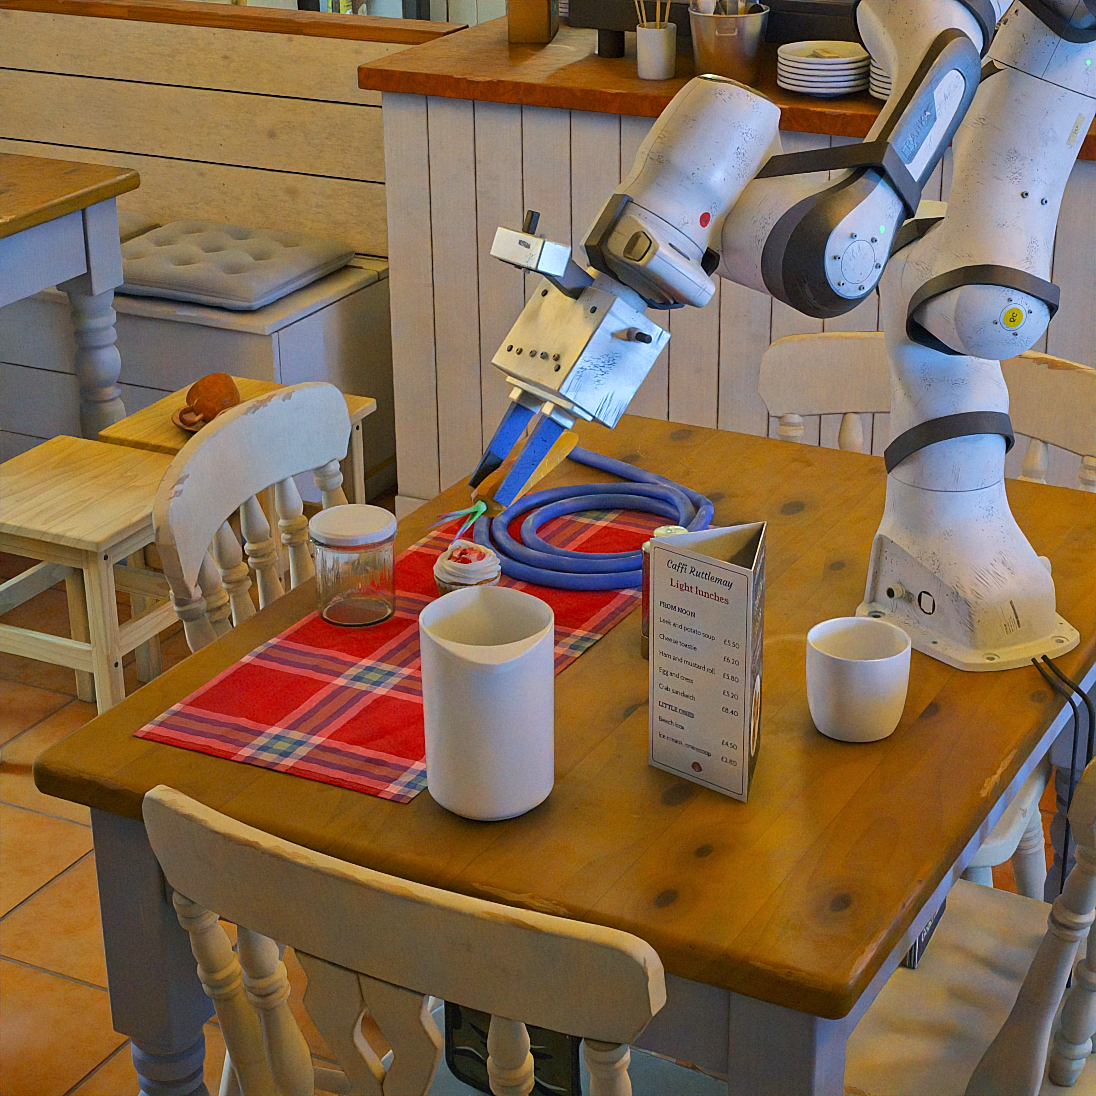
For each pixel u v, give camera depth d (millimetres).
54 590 4132
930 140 1764
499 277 4001
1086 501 2458
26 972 2991
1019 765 1957
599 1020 1545
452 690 1783
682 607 1840
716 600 1813
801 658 2109
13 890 3180
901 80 1765
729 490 2501
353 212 4459
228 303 4134
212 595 2347
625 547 2354
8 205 3701
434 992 1582
